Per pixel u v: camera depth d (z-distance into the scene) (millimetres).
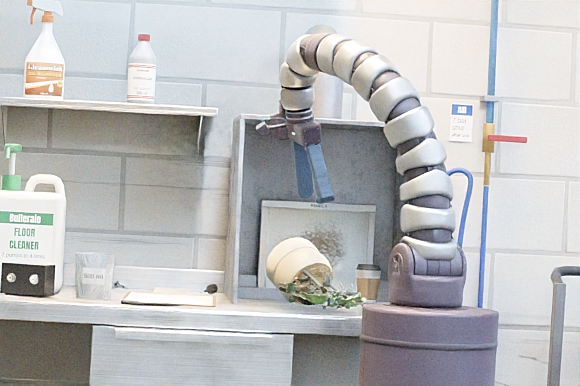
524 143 4273
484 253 4212
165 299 3796
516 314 4277
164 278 4163
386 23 4231
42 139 4142
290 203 4049
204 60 4182
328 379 4228
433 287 3226
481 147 4261
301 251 3797
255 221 4149
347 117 4224
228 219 4116
